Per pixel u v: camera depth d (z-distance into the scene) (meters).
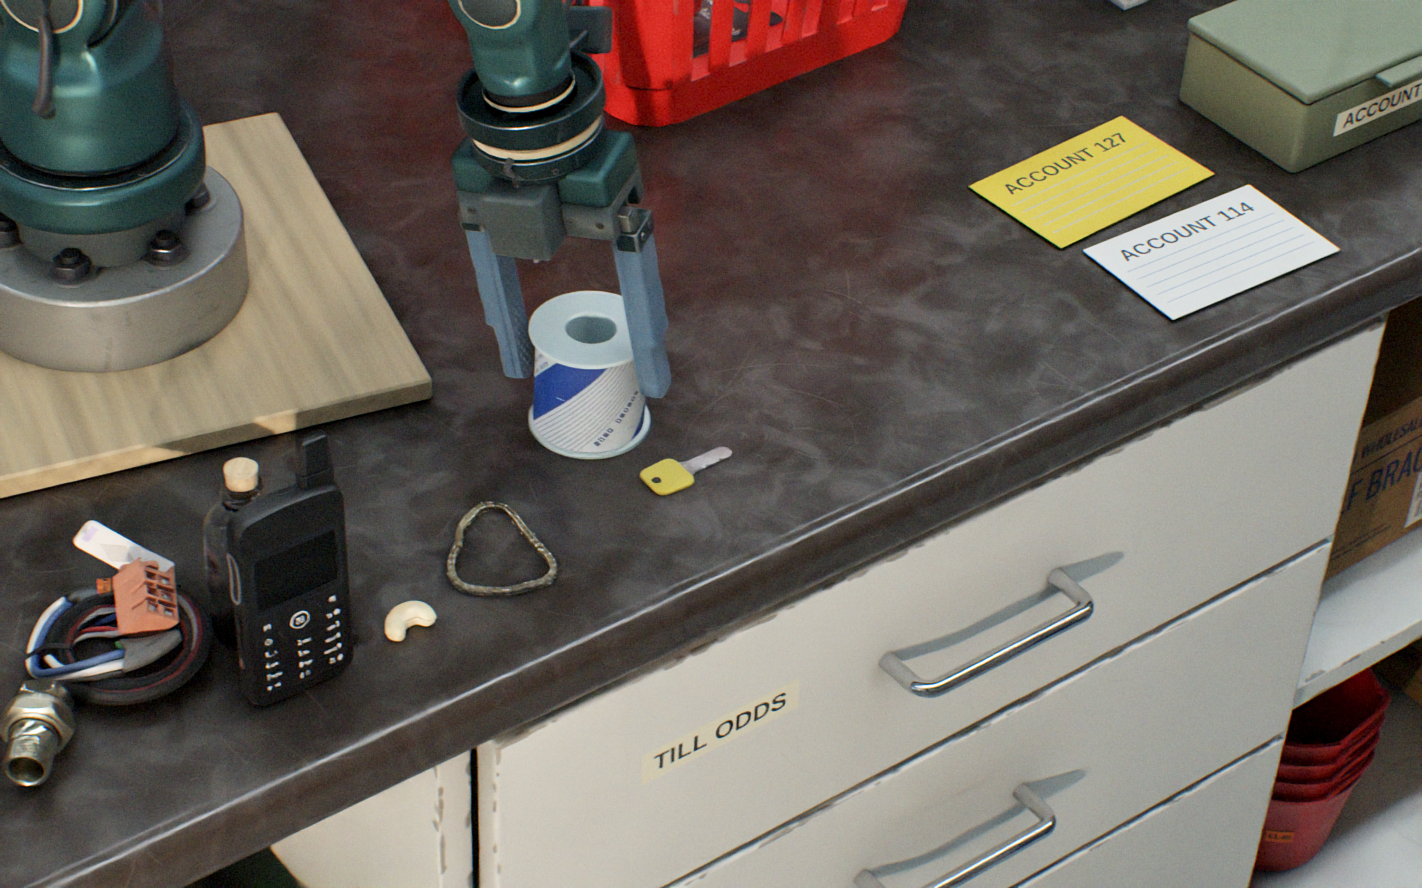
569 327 1.461
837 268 1.608
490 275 1.423
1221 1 1.853
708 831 1.522
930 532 1.503
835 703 1.529
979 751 1.651
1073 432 1.520
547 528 1.427
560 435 1.466
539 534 1.423
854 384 1.527
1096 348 1.562
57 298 1.454
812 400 1.515
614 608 1.384
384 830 1.465
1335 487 1.739
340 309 1.533
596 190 1.347
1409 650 2.397
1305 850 2.243
